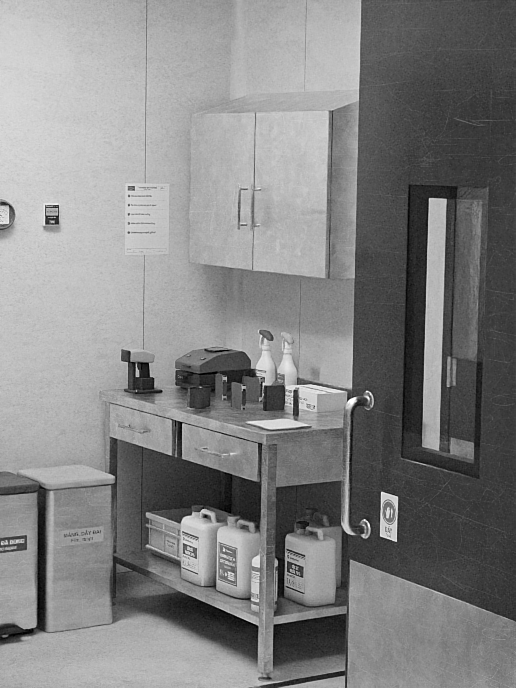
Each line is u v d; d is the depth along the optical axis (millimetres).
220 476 7354
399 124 4013
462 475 3857
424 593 3999
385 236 4080
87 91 6921
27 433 6928
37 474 6745
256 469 6047
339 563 6553
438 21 3868
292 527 7114
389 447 4101
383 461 4125
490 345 3752
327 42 6753
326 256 6276
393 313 4064
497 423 3742
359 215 4172
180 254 7232
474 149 3773
